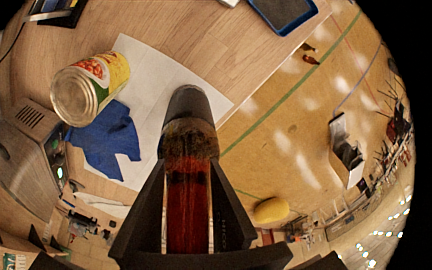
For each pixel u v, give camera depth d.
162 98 0.220
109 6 0.096
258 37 0.140
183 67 0.183
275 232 4.565
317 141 1.360
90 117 0.129
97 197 0.504
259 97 1.047
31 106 0.159
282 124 1.227
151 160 0.330
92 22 0.109
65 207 0.716
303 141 1.374
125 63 0.163
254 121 1.226
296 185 2.138
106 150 0.288
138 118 0.247
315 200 2.923
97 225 0.881
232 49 0.160
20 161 0.112
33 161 0.142
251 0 0.094
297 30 0.113
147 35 0.144
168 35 0.147
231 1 0.097
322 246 8.341
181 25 0.136
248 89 0.205
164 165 0.103
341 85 0.759
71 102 0.113
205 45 0.158
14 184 0.091
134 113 0.239
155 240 0.065
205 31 0.143
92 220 0.738
